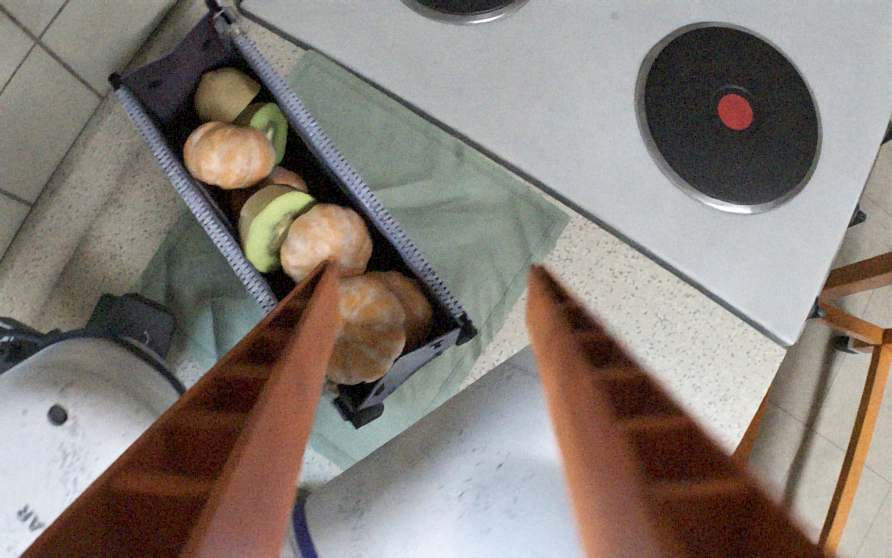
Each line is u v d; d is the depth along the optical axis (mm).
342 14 581
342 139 568
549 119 569
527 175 569
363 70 574
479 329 547
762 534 70
